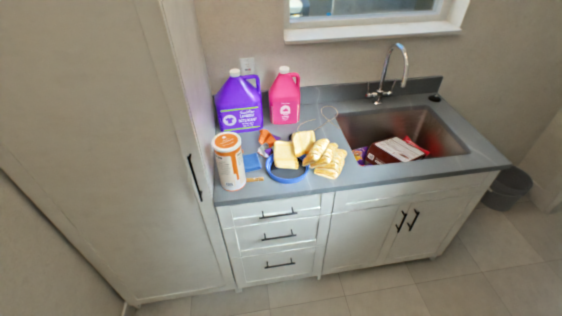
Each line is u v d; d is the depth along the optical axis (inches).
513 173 85.04
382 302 66.30
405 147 60.86
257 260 57.92
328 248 59.19
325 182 45.75
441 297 67.01
